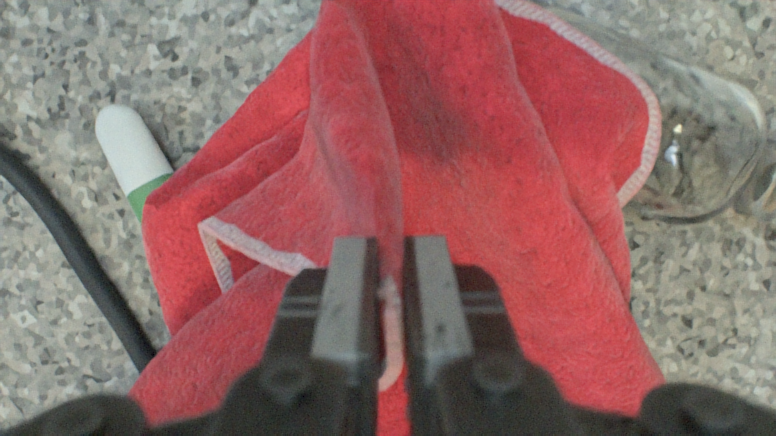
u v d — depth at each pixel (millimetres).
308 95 164
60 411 53
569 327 137
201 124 172
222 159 162
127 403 56
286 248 128
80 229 172
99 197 172
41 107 171
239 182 154
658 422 52
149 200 150
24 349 173
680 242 174
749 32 172
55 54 171
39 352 173
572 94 125
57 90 171
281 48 171
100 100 171
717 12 172
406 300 88
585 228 128
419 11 118
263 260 129
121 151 159
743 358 175
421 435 69
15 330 173
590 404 149
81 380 174
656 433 51
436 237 95
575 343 139
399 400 160
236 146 164
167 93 171
